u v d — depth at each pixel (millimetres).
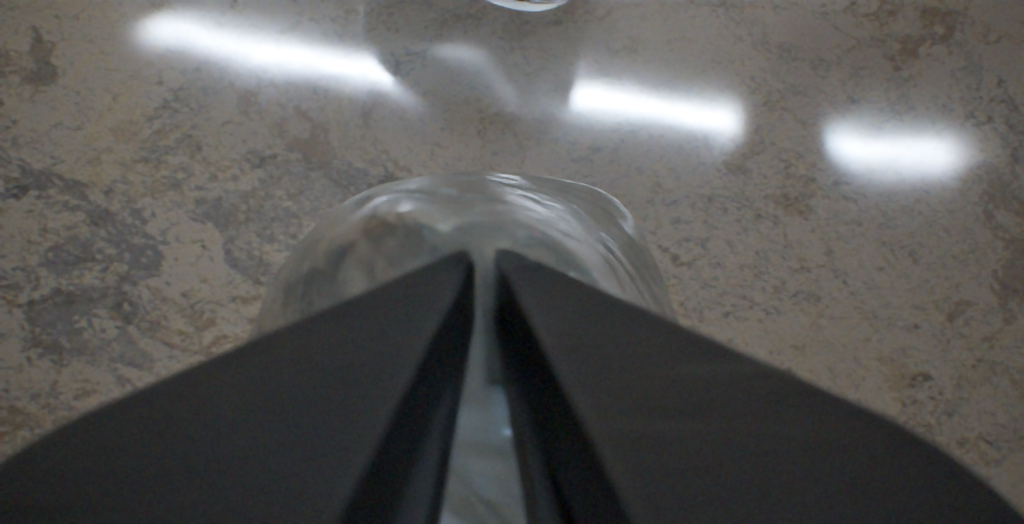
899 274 438
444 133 448
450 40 460
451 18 463
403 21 462
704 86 458
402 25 461
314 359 106
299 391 99
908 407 422
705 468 86
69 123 443
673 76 459
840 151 452
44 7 457
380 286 128
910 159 452
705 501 81
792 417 94
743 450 88
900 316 433
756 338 428
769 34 466
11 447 406
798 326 430
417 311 120
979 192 449
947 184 450
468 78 455
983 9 474
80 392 412
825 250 439
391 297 124
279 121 447
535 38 462
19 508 78
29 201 433
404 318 118
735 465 86
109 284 425
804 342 428
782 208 444
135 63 452
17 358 415
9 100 445
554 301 123
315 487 83
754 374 103
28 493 80
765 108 456
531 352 118
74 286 424
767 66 462
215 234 432
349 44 458
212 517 78
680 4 469
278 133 445
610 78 458
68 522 77
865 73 463
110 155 440
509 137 448
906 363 427
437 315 119
